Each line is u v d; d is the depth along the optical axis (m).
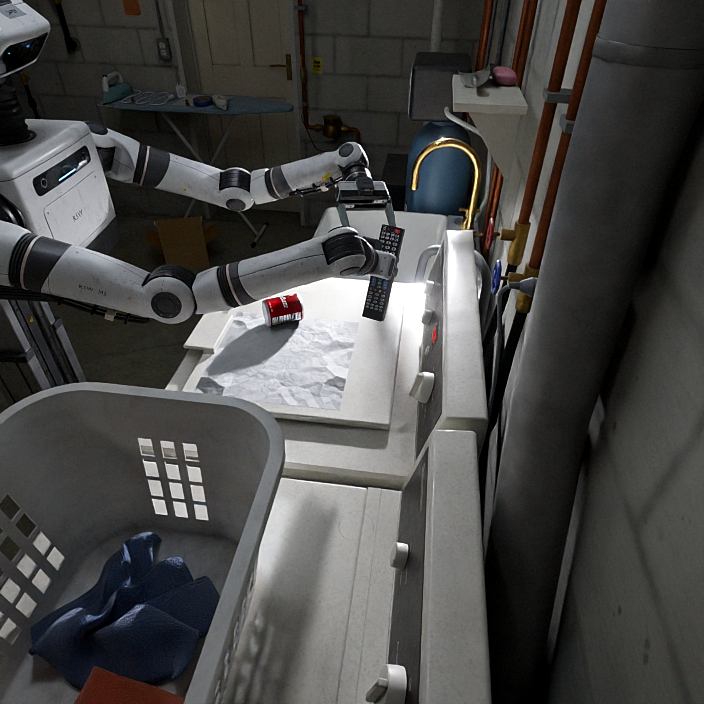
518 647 0.696
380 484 0.953
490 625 0.712
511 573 0.678
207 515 0.869
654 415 0.498
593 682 0.578
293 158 3.725
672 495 0.452
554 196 0.819
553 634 0.728
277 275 0.869
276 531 0.848
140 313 0.875
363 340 1.223
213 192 1.262
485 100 1.137
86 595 0.751
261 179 1.262
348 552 0.821
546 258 0.557
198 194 1.258
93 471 0.775
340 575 0.791
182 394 0.708
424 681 0.533
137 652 0.666
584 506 0.657
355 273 0.929
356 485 0.965
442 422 0.834
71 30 3.199
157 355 2.627
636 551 0.508
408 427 1.032
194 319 2.876
